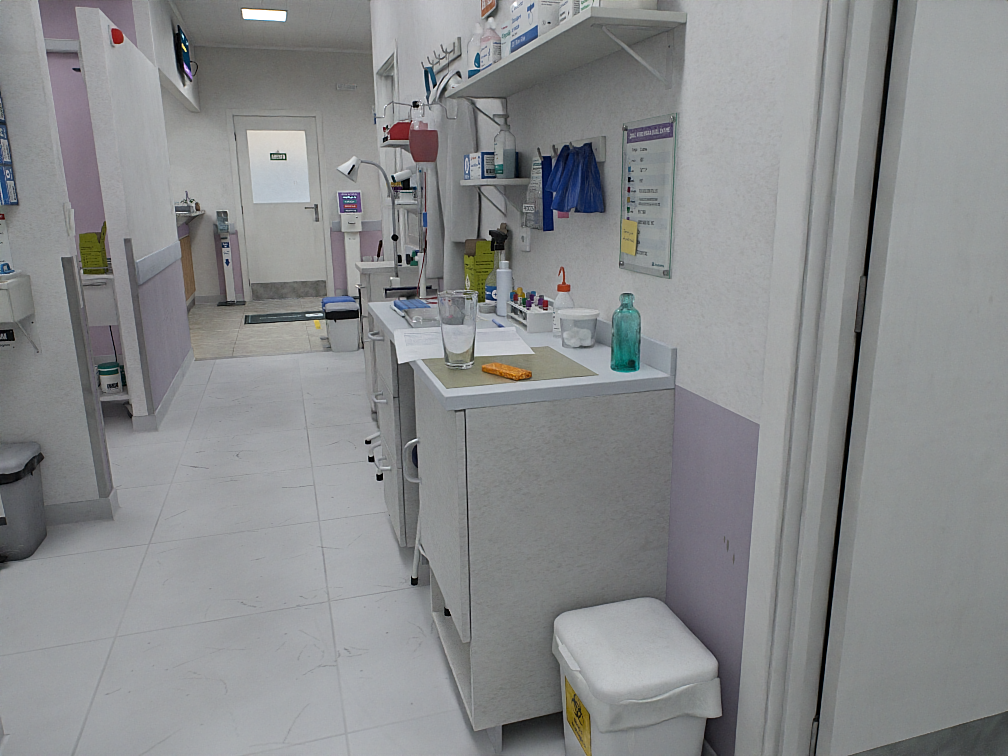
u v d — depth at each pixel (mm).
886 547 1263
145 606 2256
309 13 6596
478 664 1572
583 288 1994
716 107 1331
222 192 8246
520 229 2433
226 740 1700
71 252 2629
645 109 1583
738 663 1413
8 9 2394
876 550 1257
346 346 5814
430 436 1716
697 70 1380
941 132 1096
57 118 4936
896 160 1089
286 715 1779
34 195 2535
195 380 4980
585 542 1581
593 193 1791
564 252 2106
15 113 2464
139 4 4924
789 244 1152
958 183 1128
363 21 6928
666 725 1386
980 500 1305
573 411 1499
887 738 1379
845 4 1048
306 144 8388
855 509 1229
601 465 1548
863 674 1319
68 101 4932
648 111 1571
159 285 4419
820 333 1161
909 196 1106
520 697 1625
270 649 2037
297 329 6798
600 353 1764
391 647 2041
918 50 1052
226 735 1716
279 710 1797
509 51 2037
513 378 1516
